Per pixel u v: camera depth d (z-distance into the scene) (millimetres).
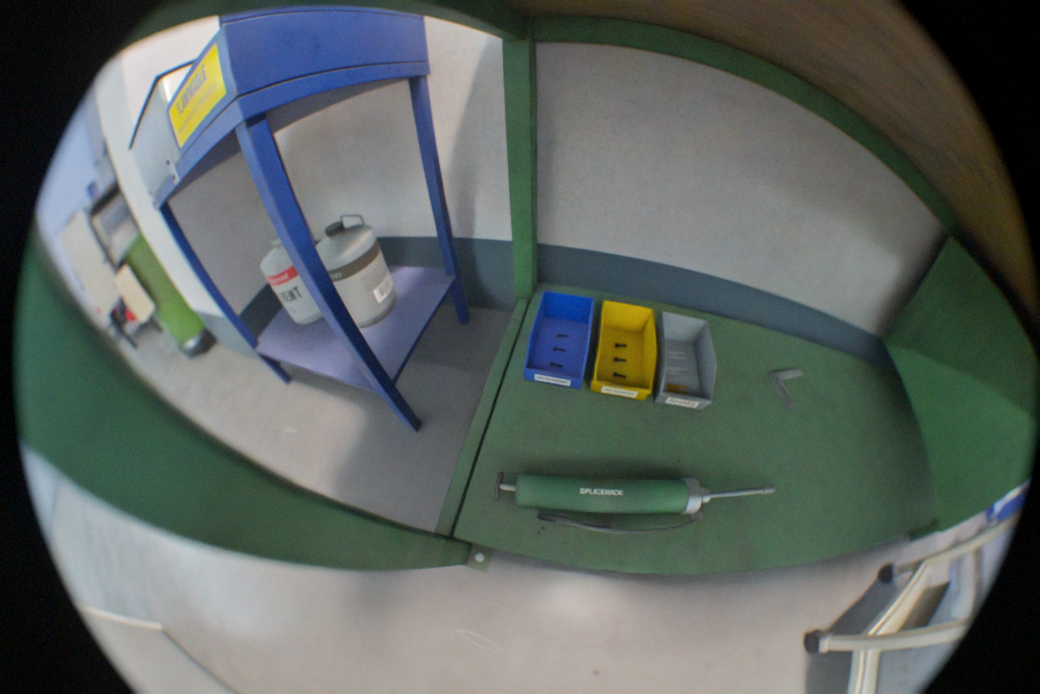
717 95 324
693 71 304
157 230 336
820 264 490
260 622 316
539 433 503
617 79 367
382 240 811
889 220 285
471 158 567
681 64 302
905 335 342
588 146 497
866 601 232
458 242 771
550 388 560
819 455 420
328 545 136
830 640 184
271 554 89
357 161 594
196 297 599
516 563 507
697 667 312
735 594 407
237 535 71
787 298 609
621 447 481
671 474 444
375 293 609
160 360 876
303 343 630
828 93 160
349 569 155
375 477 616
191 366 838
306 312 643
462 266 838
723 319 676
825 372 555
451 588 469
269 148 179
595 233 661
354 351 436
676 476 441
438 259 834
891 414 435
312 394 759
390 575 475
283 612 359
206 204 399
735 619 367
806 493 377
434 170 527
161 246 398
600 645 385
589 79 380
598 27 247
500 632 412
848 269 452
